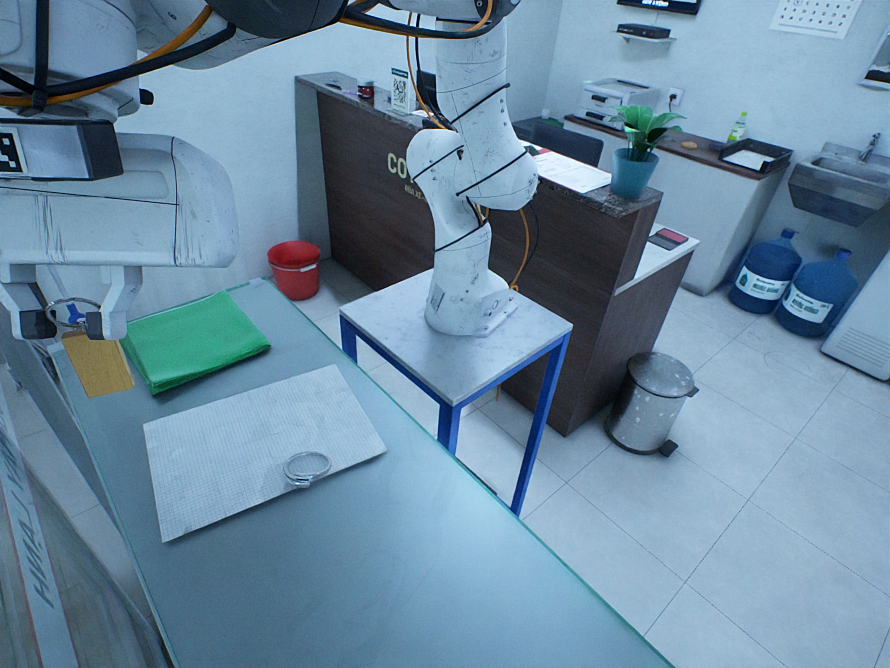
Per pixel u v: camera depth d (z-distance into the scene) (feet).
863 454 7.040
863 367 8.375
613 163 4.758
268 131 8.312
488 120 2.585
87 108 0.964
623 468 6.612
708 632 5.061
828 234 9.039
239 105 7.810
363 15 1.186
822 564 5.707
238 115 7.875
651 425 6.440
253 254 9.284
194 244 0.965
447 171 2.855
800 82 8.525
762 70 8.863
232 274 9.209
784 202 9.371
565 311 6.055
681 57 9.764
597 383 6.686
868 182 7.470
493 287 3.467
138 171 0.953
